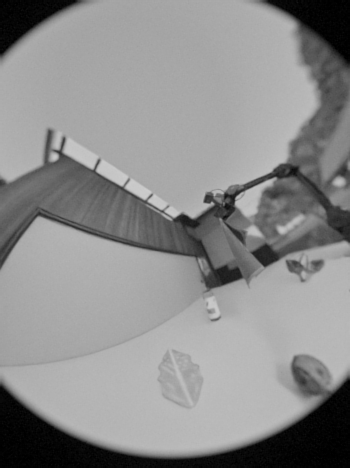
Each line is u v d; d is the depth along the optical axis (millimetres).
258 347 82
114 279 407
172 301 592
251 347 93
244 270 203
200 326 292
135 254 627
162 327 360
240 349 103
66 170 523
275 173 306
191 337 228
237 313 280
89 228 427
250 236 2333
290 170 281
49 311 122
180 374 80
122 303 354
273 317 141
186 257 1215
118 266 473
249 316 217
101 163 883
